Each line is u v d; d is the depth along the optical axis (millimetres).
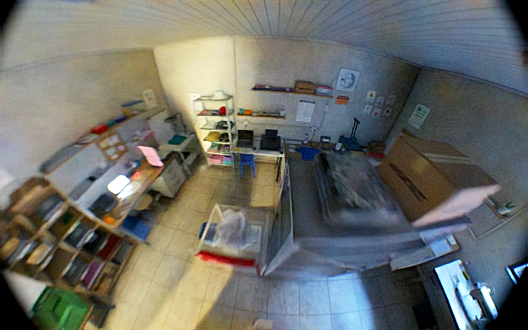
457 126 999
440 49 594
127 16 527
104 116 1308
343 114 2260
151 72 1969
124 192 1460
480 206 644
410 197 357
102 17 421
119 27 641
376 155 2355
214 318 998
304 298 1189
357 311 982
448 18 262
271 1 621
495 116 545
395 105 1961
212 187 2577
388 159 484
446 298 479
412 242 489
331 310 1045
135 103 1575
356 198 326
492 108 568
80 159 1038
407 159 389
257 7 719
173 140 2574
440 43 510
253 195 2465
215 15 839
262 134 2540
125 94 1571
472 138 812
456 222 292
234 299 1184
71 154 814
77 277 633
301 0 574
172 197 2289
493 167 567
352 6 523
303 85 1863
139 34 949
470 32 243
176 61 1996
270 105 2355
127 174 1720
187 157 2925
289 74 1989
